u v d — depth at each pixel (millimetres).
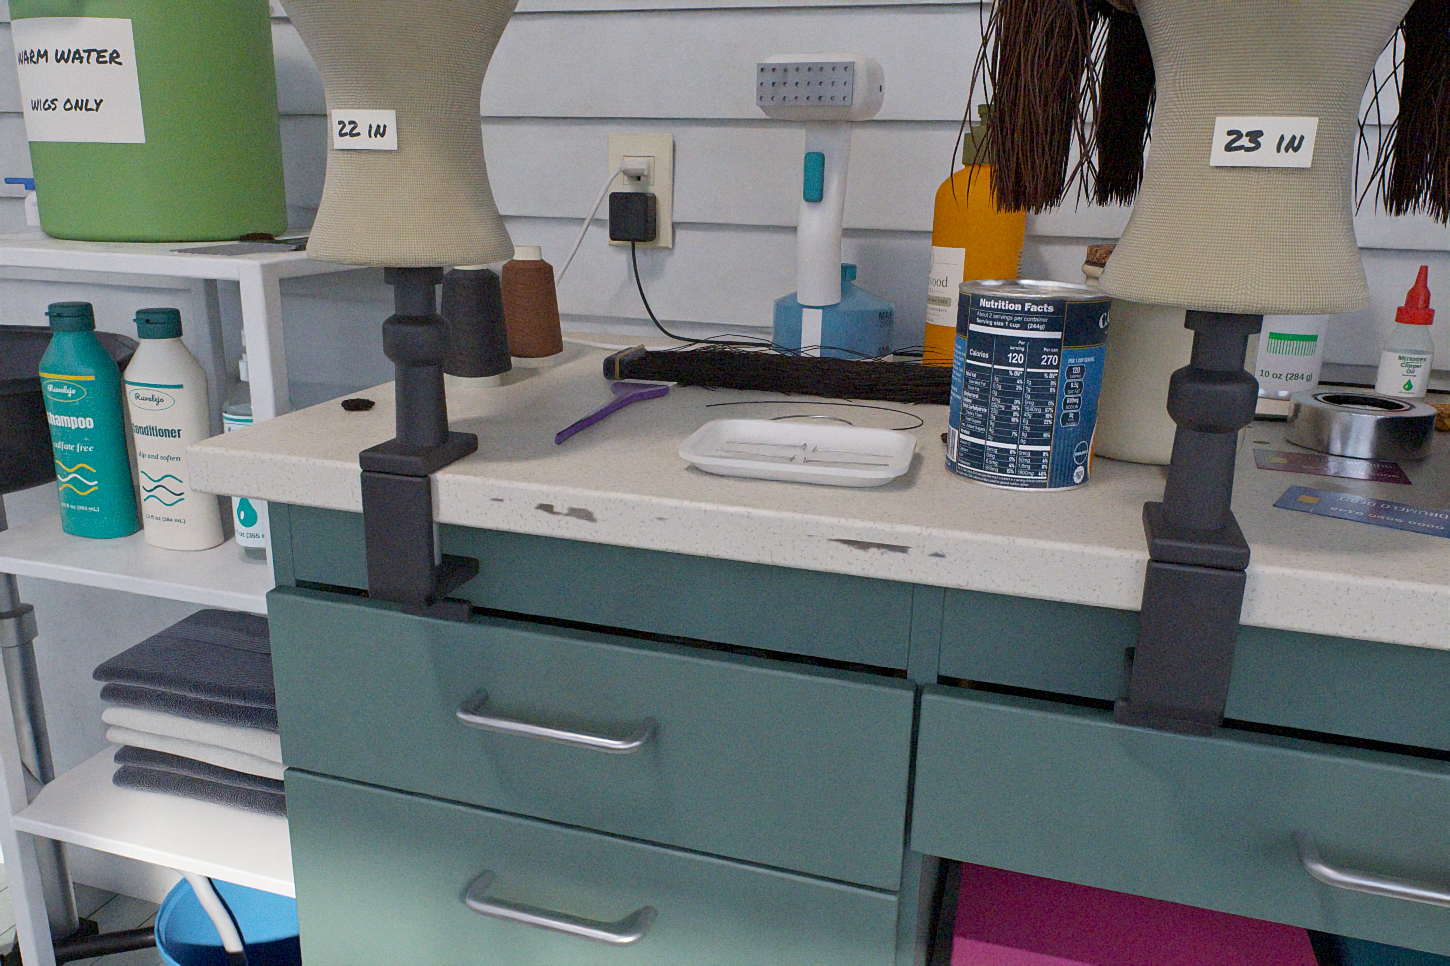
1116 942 791
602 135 1143
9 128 1367
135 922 1602
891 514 592
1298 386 904
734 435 733
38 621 1567
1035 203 505
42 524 1095
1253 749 590
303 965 851
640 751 707
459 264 604
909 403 869
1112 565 546
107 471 1042
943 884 992
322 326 1303
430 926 801
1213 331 514
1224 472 532
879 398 877
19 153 1368
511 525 644
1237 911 616
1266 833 600
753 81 1079
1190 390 523
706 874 717
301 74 1223
